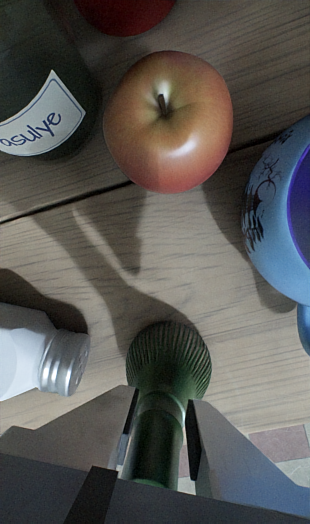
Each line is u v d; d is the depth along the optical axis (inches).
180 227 7.29
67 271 7.75
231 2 6.82
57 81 5.01
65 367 6.27
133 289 7.55
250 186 5.48
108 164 7.44
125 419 3.41
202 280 7.31
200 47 6.97
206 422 3.71
